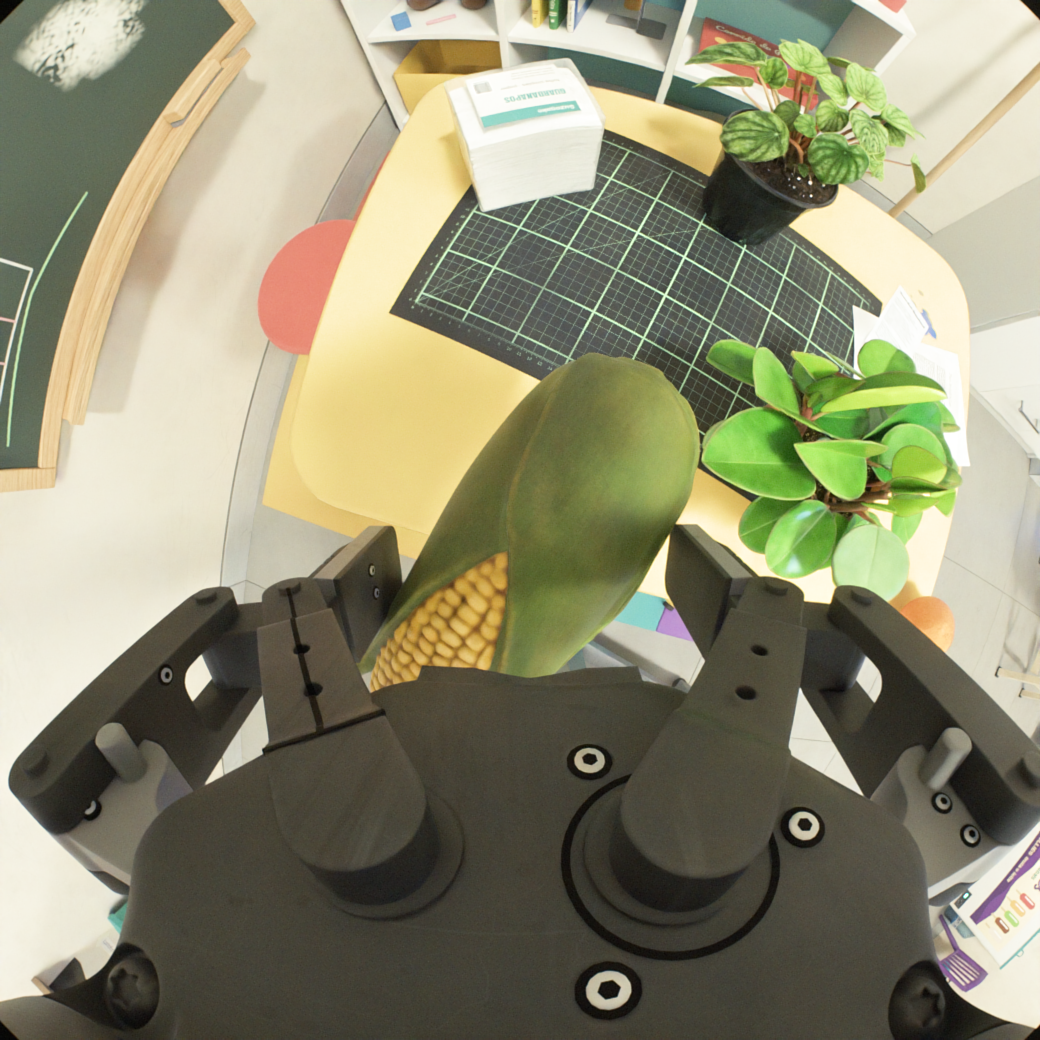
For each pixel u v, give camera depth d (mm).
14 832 182
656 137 297
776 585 67
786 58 116
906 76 241
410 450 350
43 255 193
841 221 295
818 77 112
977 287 484
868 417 208
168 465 575
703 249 311
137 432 480
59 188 163
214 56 220
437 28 404
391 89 586
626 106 292
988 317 466
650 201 307
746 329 319
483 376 339
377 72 515
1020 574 805
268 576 913
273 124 431
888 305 304
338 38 392
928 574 339
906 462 163
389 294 333
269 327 555
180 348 513
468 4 368
